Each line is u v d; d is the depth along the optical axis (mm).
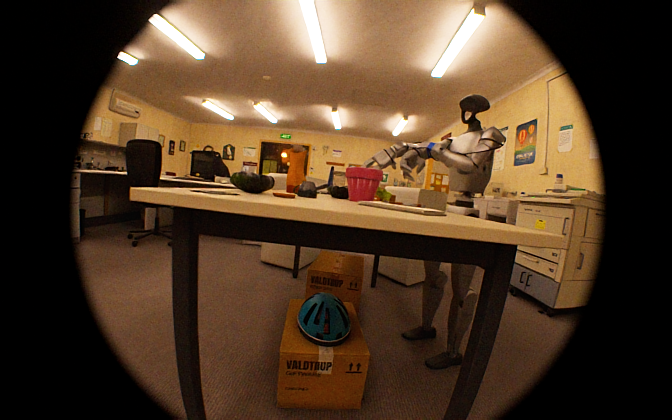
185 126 7269
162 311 1180
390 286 1993
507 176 3197
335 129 6939
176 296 460
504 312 1629
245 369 889
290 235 452
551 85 2343
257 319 1274
